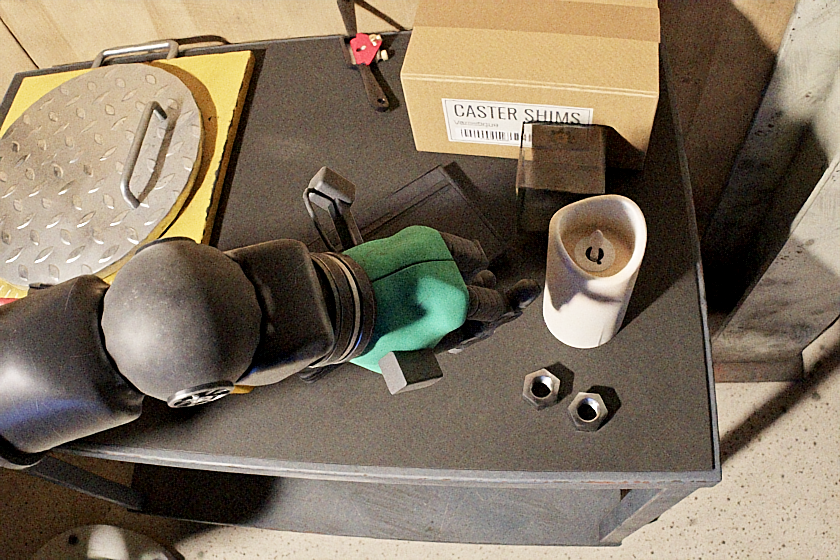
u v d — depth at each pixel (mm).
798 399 1304
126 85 796
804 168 1016
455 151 725
